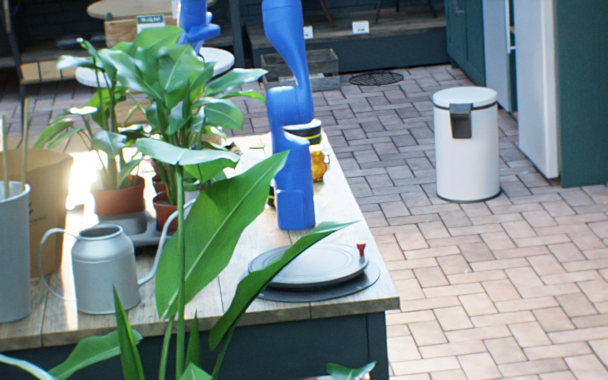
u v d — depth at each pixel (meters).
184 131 3.591
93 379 3.243
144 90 3.541
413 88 8.478
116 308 2.741
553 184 6.613
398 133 7.601
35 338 3.180
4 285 3.220
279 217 3.699
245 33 9.514
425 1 9.567
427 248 5.963
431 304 5.390
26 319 3.264
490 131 6.397
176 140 3.601
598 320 5.134
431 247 5.968
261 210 2.775
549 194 6.485
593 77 6.417
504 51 7.335
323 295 3.255
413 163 7.081
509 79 7.356
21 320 3.260
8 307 3.240
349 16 9.380
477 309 5.313
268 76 8.530
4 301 3.233
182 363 2.728
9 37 7.156
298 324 3.252
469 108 6.285
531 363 4.844
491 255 5.821
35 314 3.288
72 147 5.960
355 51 8.879
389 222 6.296
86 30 9.414
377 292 3.261
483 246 5.925
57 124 3.786
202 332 3.237
